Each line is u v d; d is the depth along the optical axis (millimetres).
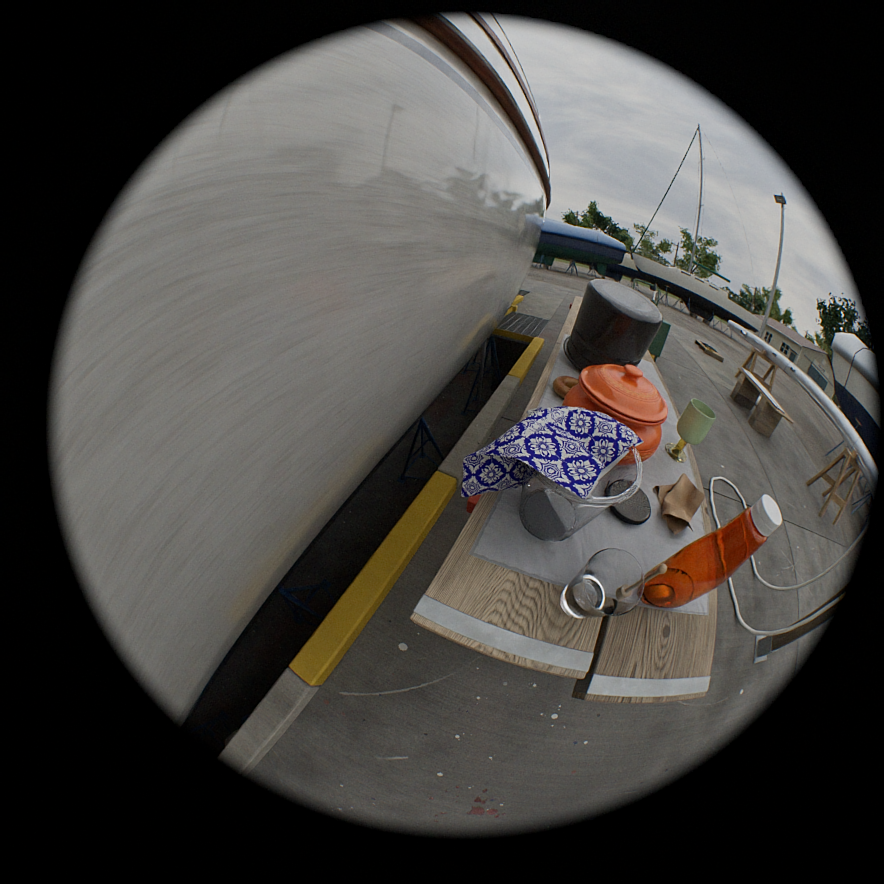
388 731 368
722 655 377
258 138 55
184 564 134
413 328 447
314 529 473
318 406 303
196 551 153
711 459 1390
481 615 263
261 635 1369
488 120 261
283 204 123
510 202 574
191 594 139
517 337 2730
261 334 177
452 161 268
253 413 204
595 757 225
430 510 993
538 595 283
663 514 362
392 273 311
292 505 333
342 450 421
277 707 289
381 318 344
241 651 1136
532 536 351
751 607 489
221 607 198
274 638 1398
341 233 199
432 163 239
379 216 229
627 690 154
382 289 310
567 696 478
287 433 265
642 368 890
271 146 71
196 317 108
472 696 507
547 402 630
